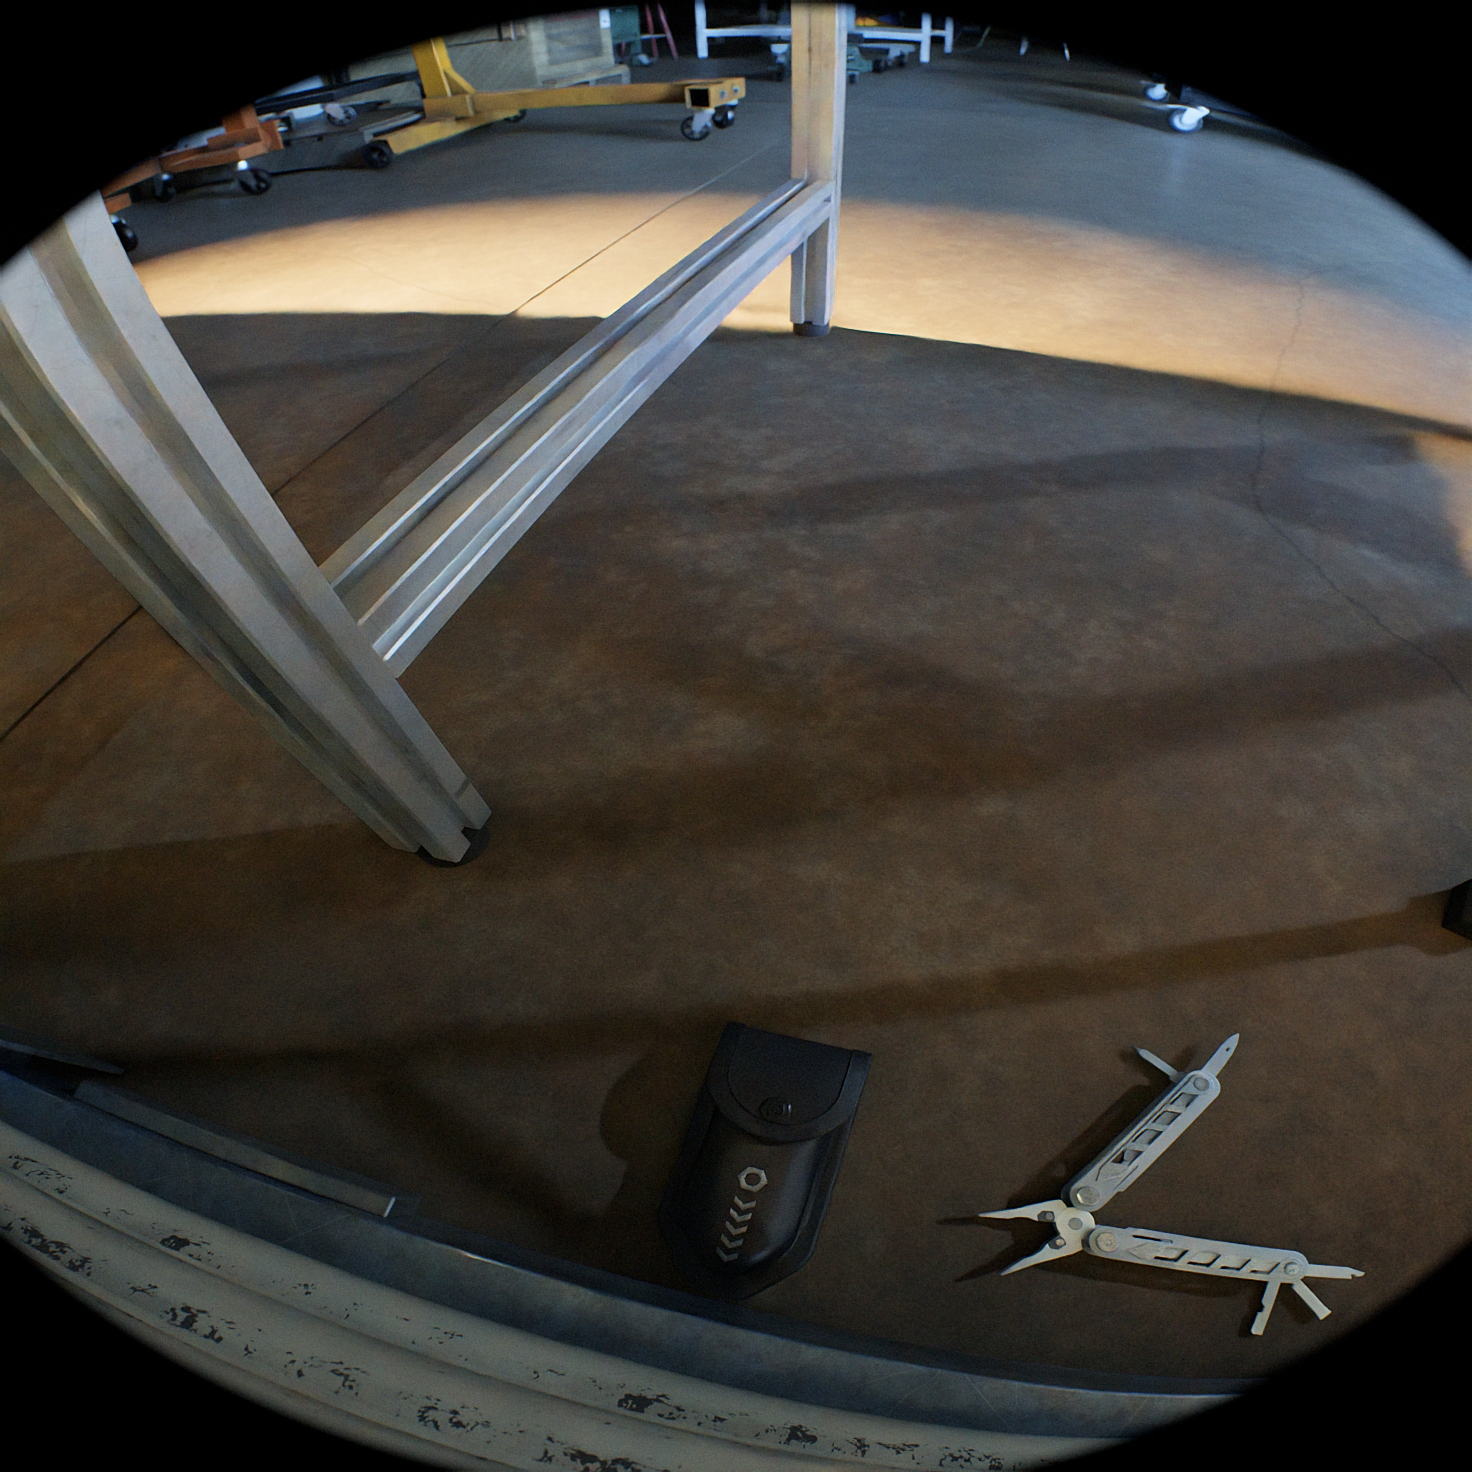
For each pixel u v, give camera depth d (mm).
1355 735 545
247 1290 217
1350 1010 418
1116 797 517
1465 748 535
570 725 568
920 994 436
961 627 624
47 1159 278
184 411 220
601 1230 362
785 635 623
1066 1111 392
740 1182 352
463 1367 218
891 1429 224
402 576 350
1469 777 518
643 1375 240
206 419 229
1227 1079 398
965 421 832
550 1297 289
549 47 2319
